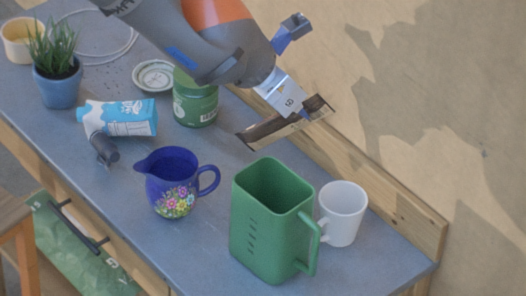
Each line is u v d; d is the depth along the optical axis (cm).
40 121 272.2
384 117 246.4
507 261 236.7
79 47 288.8
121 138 269.9
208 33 226.9
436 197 244.8
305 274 247.3
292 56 261.3
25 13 295.9
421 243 251.0
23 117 272.8
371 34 238.4
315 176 265.1
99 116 265.2
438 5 220.8
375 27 236.6
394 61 236.7
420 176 245.8
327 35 249.0
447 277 253.3
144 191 260.0
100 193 259.1
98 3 219.7
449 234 246.7
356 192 250.5
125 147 268.2
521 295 237.8
